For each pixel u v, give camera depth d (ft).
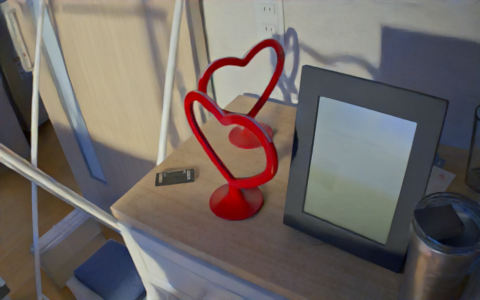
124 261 4.538
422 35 2.341
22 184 7.239
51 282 5.362
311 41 2.804
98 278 4.361
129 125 4.368
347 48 2.682
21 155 7.811
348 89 1.718
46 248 4.945
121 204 2.436
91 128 4.887
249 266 1.984
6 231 6.255
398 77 2.589
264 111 3.107
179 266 2.306
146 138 4.323
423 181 1.626
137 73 3.796
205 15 3.179
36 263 4.521
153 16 3.268
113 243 4.787
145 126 4.208
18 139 7.666
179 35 2.967
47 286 5.308
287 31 2.864
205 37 3.310
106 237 5.994
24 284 5.352
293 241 2.081
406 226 1.732
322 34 2.726
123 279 4.329
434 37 2.304
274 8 2.784
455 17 2.164
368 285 1.811
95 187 5.808
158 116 3.988
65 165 7.585
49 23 4.243
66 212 6.516
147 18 3.318
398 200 1.722
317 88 1.809
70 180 7.196
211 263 2.106
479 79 2.278
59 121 5.297
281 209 2.274
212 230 2.201
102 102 4.419
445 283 1.397
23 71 7.988
